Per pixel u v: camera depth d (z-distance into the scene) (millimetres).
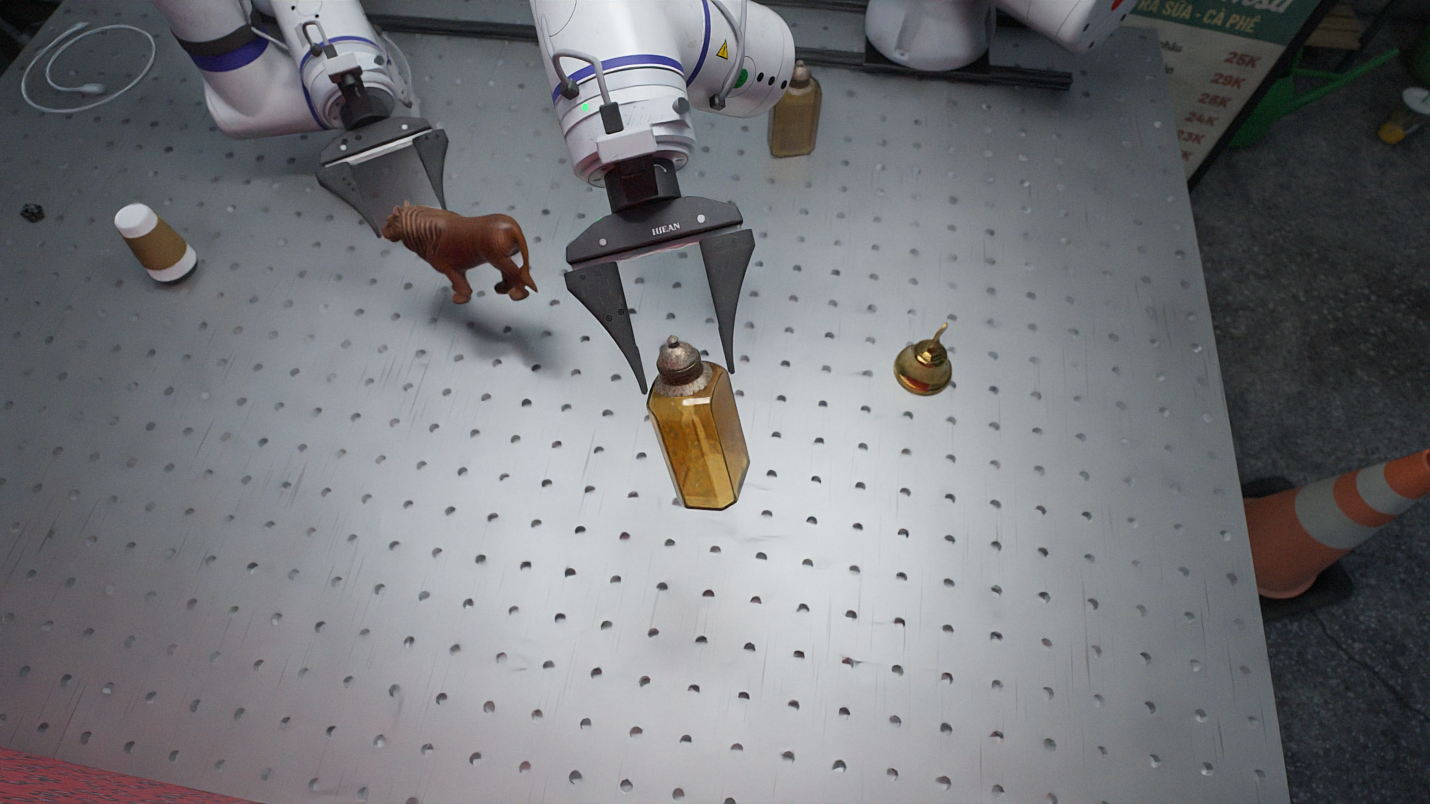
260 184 1132
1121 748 758
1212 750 754
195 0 871
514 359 982
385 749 774
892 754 762
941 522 870
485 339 997
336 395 964
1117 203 1077
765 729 775
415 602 843
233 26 916
